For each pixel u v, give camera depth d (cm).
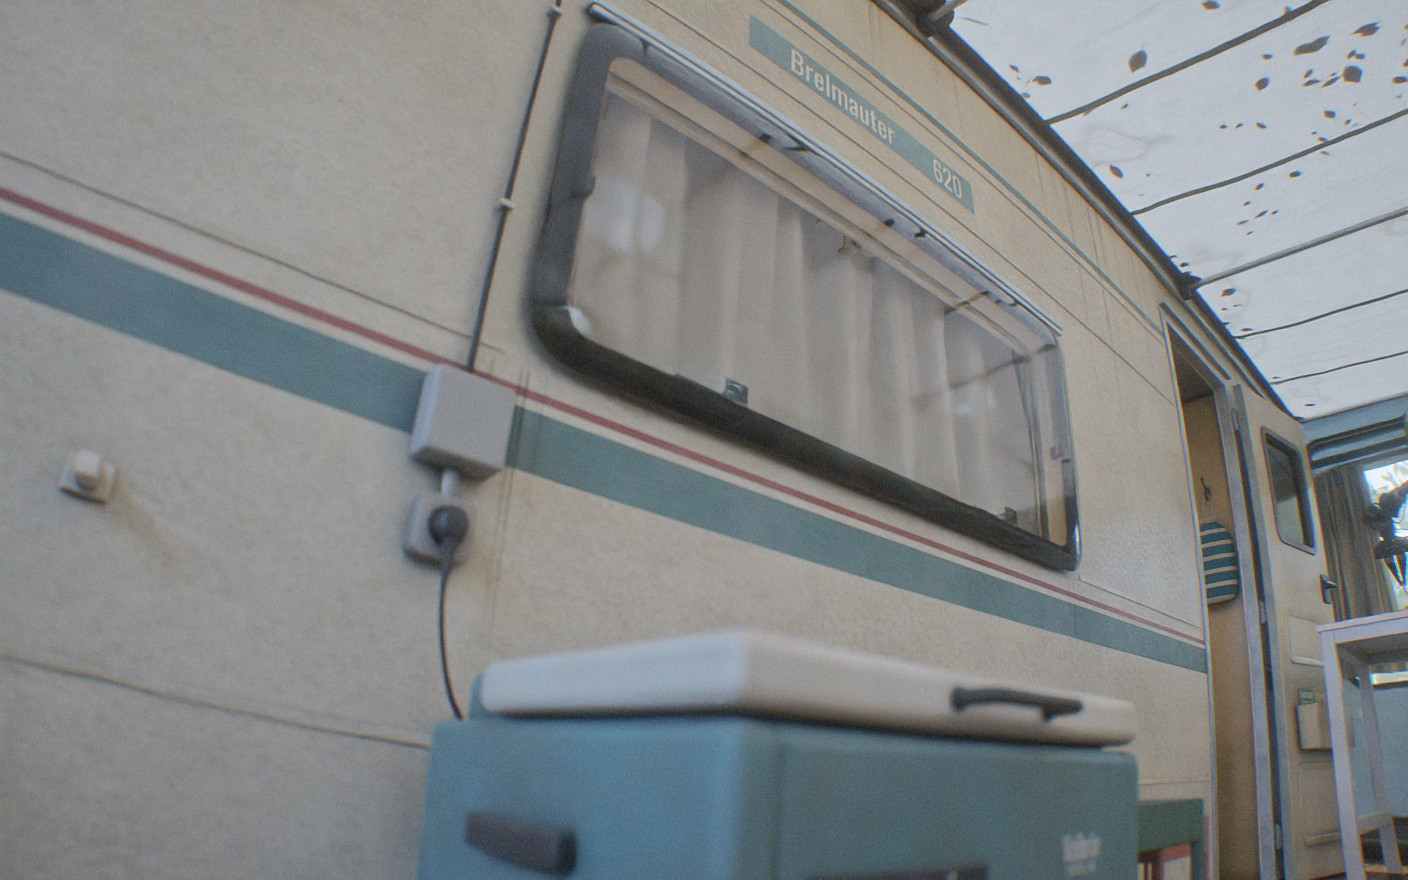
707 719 43.2
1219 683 262.8
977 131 191.6
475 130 96.8
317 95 83.7
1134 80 188.7
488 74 100.2
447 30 97.6
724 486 107.6
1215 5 161.1
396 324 84.1
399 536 78.6
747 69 136.3
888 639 120.6
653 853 41.4
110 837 54.2
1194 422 300.7
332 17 87.0
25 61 63.2
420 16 95.4
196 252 71.4
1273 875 218.9
